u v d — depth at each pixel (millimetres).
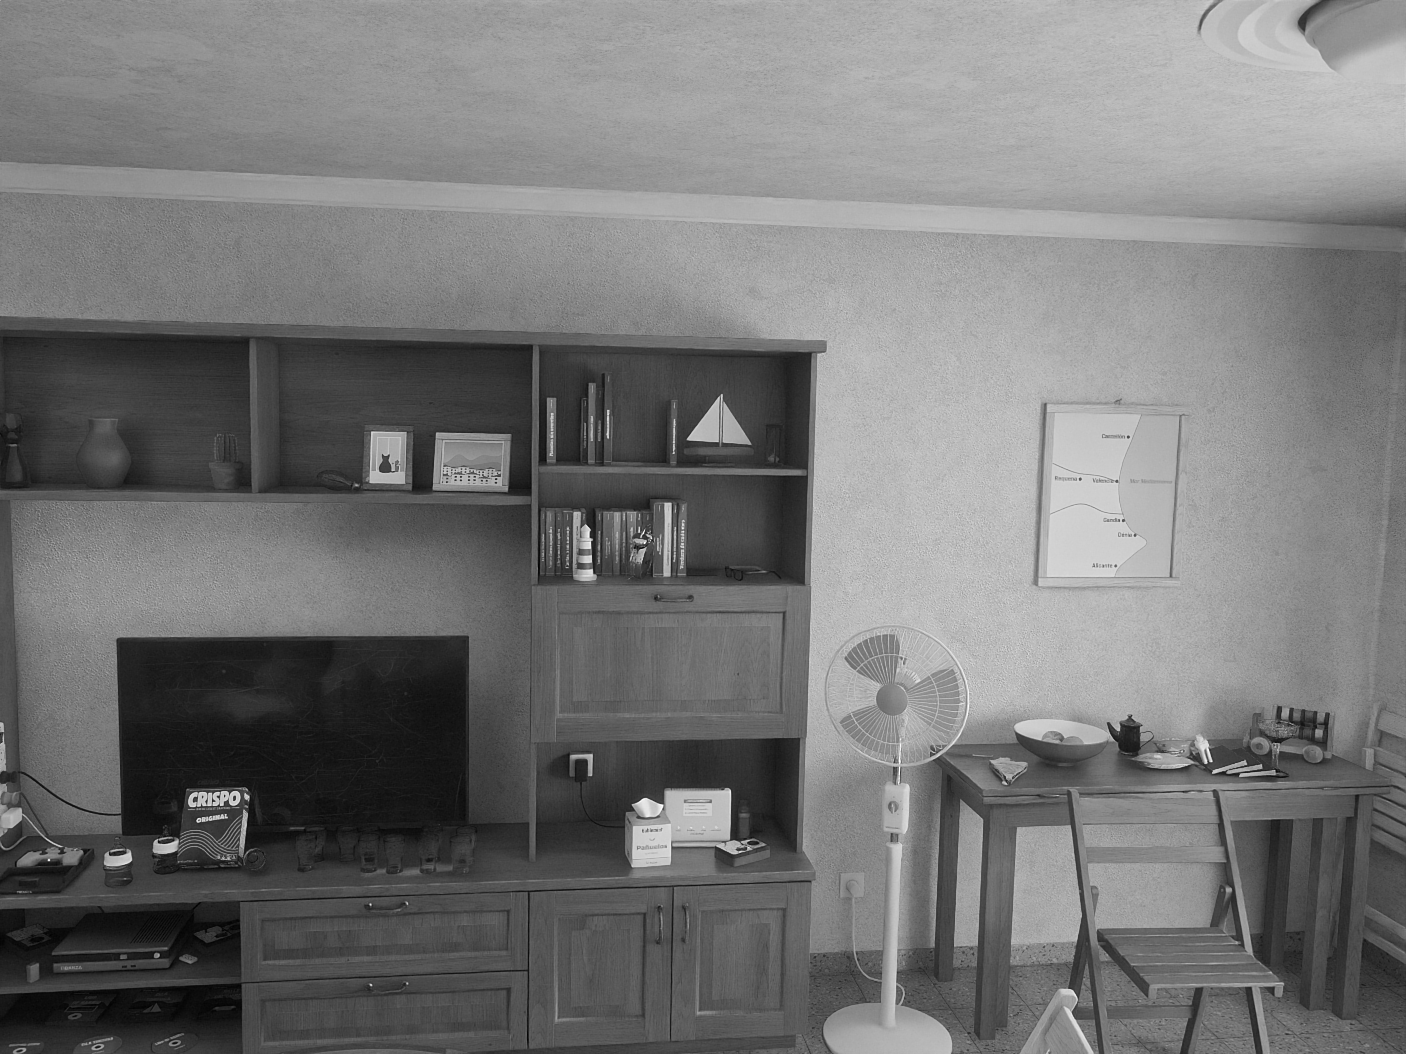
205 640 3293
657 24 1984
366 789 3395
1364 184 3177
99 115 2696
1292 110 2445
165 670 3286
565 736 3289
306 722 3353
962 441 3771
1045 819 3453
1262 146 2767
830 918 3870
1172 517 3890
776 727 3371
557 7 1911
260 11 1960
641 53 2147
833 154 2944
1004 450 3793
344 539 3538
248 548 3502
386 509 3546
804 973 3339
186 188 3362
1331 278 3889
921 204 3608
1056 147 2820
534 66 2242
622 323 3587
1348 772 3611
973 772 3533
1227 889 3180
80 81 2412
